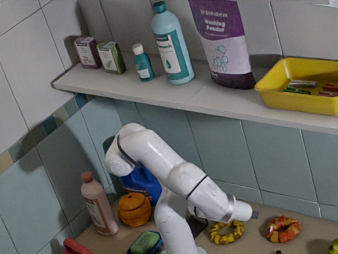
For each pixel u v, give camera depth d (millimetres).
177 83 2426
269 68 2371
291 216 2635
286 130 2475
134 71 2572
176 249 2376
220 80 2347
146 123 2852
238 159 2675
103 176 2906
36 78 2629
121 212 2772
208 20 2268
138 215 2759
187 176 2201
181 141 2795
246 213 2307
